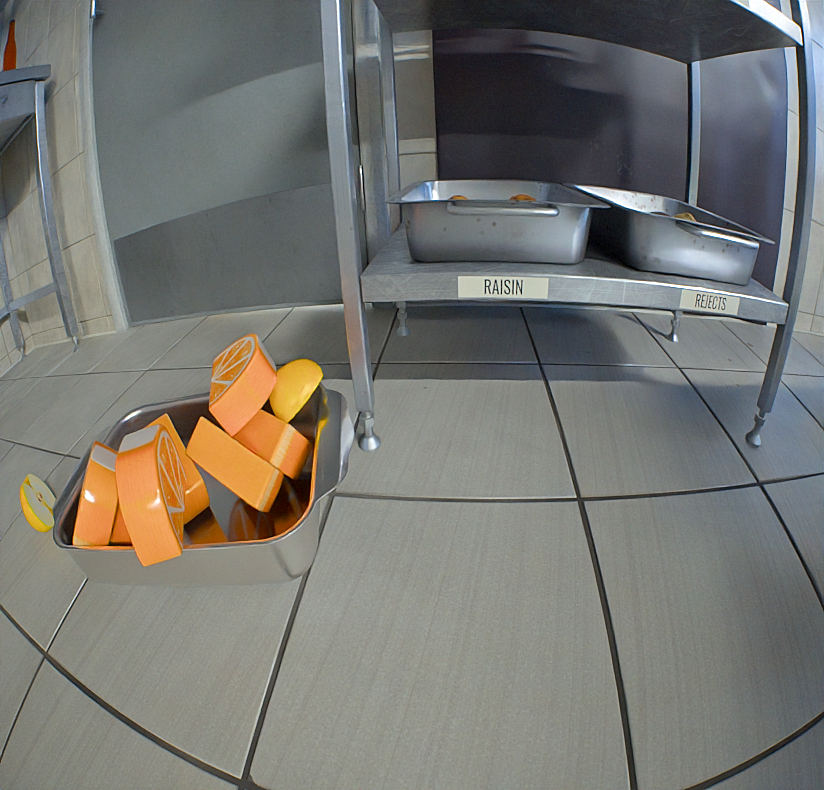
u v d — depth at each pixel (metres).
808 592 0.243
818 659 0.183
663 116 0.647
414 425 0.556
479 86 0.691
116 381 0.754
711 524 0.357
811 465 0.384
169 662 0.274
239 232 0.895
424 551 0.385
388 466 0.490
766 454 0.425
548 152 0.734
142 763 0.191
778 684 0.190
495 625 0.313
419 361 0.708
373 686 0.275
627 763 0.197
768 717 0.172
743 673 0.216
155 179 0.836
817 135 0.521
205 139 0.788
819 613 0.218
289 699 0.263
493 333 0.787
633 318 0.834
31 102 0.554
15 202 0.848
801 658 0.195
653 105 0.641
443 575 0.360
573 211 0.381
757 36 0.243
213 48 0.677
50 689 0.208
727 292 0.364
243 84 0.724
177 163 0.816
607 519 0.392
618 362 0.668
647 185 0.727
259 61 0.698
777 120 0.549
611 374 0.635
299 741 0.235
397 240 0.556
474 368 0.676
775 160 0.602
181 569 0.312
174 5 0.607
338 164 0.363
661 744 0.199
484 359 0.700
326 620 0.325
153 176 0.832
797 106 0.511
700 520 0.365
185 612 0.320
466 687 0.271
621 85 0.636
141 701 0.236
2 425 0.631
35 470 0.488
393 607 0.335
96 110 0.727
